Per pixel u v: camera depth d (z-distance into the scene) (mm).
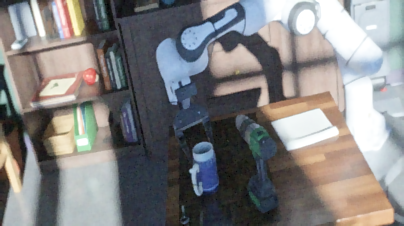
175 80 1705
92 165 3558
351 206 1511
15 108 3775
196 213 1623
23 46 3276
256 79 3191
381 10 3147
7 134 3586
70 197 3292
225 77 3191
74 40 3204
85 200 3232
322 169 1682
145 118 3316
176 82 1656
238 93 3233
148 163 3436
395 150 2007
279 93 3223
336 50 1904
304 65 3155
